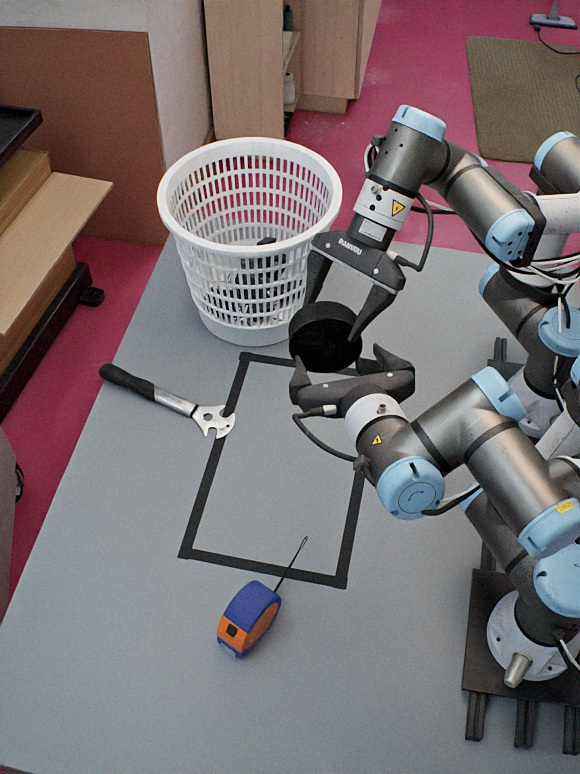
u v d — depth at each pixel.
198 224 1.415
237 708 1.022
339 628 1.092
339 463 1.264
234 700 1.028
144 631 1.089
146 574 1.144
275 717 1.014
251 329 1.363
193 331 1.441
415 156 0.898
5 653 1.064
